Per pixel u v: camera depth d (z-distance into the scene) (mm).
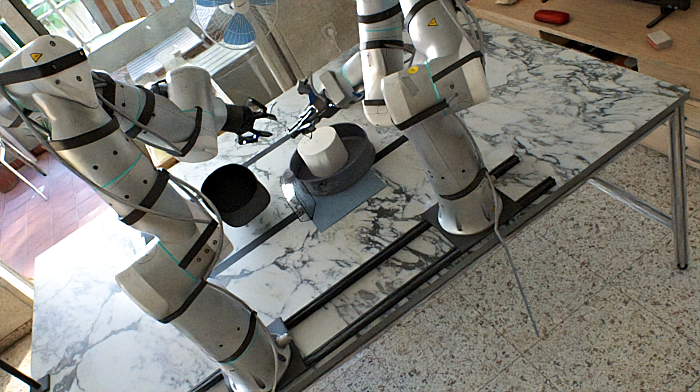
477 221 1287
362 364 2086
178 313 1034
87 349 1612
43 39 853
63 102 877
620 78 1517
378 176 1638
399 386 1960
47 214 4106
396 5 1285
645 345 1722
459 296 2127
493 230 1289
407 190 1542
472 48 1068
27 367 2897
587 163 1348
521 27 2447
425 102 1078
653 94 1423
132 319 1627
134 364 1488
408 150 1669
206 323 1077
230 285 1559
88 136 892
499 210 1308
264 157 1977
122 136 945
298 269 1493
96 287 1821
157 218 978
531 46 1797
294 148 1938
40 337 1748
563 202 2247
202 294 1078
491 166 1475
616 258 1974
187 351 1442
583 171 1342
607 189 1938
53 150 881
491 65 1812
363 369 2069
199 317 1063
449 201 1261
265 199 1653
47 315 1820
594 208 2165
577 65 1632
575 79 1590
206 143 1217
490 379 1844
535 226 2219
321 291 1402
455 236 1316
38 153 5045
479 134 1589
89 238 2070
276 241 1615
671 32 1943
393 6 1281
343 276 1408
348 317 1307
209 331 1089
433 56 1104
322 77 1481
